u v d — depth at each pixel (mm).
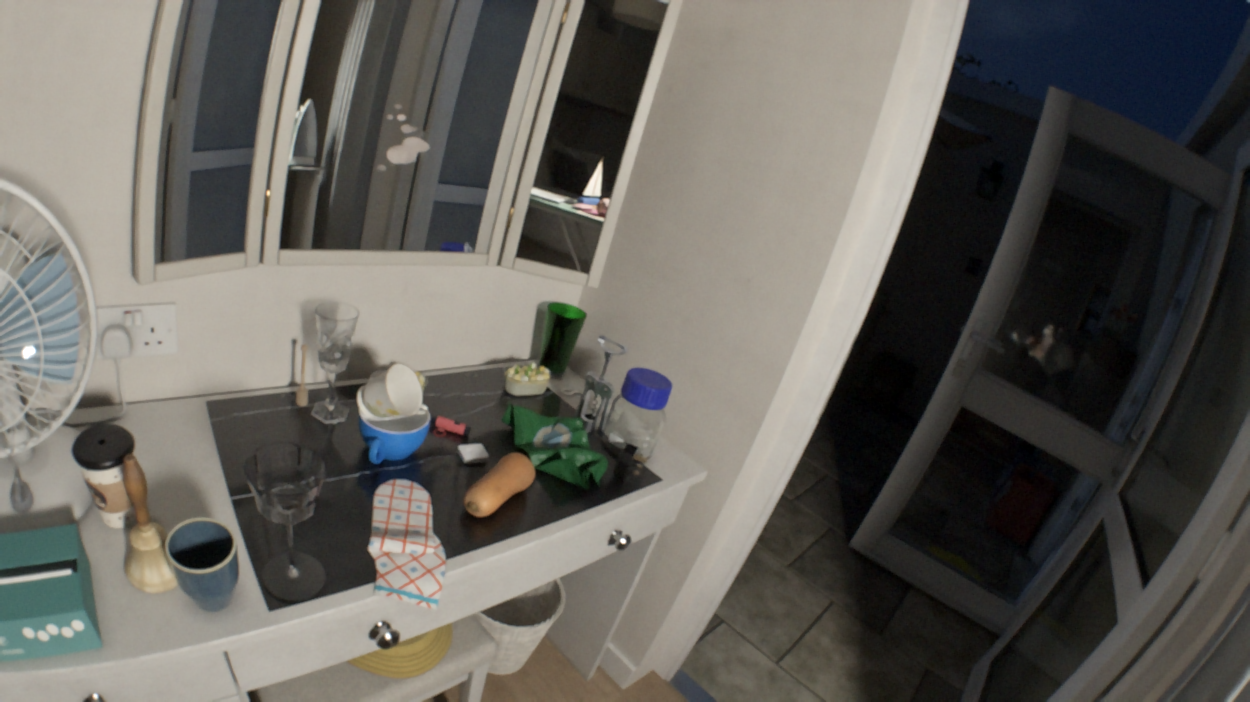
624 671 1262
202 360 740
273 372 844
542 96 979
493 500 720
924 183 3757
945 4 759
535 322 1240
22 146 409
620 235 1201
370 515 662
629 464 895
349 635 563
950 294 3693
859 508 2466
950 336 3713
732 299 1015
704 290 1057
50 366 335
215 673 435
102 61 453
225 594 430
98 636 325
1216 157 1368
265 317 796
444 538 671
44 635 271
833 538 2179
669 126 1085
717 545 1156
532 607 1410
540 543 728
